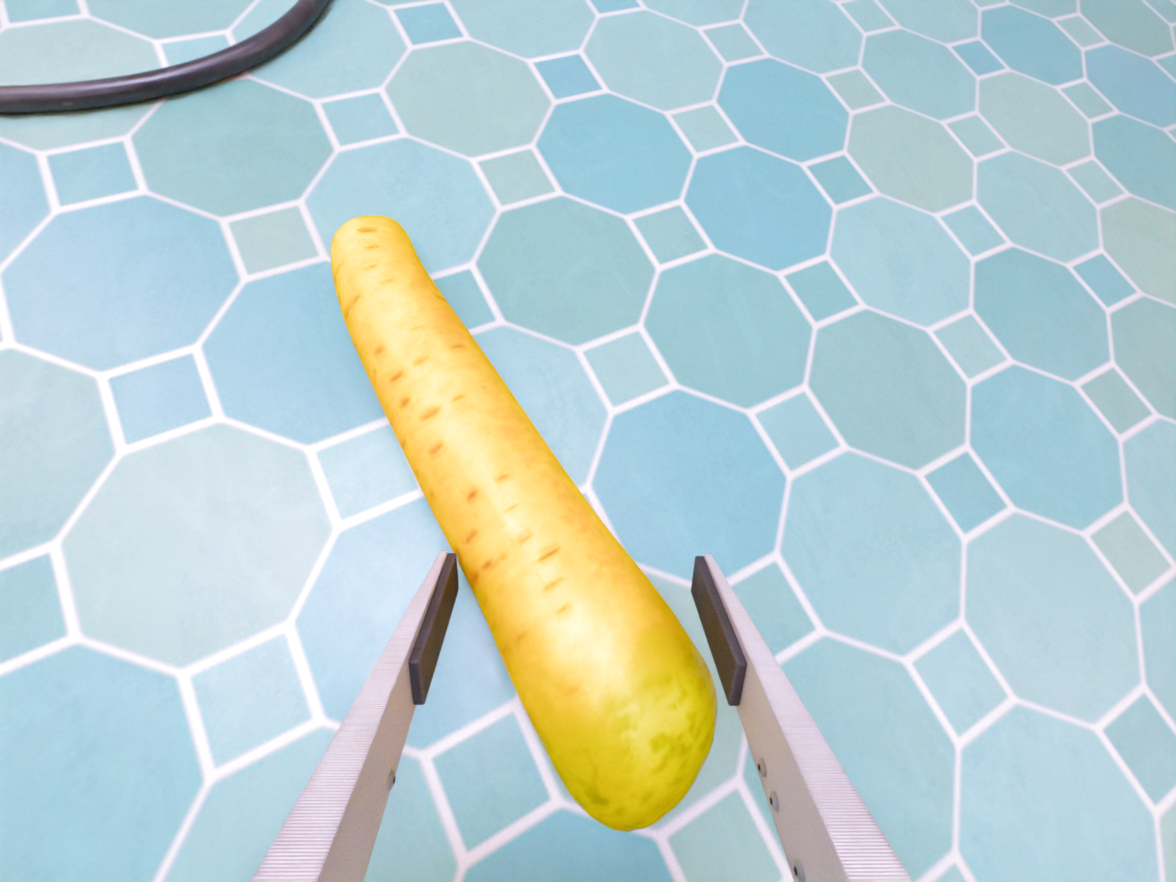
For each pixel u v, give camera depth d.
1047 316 0.205
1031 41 0.273
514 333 0.166
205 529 0.133
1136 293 0.217
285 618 0.129
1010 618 0.158
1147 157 0.252
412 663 0.089
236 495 0.137
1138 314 0.213
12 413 0.135
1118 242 0.227
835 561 0.156
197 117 0.176
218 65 0.178
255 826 0.114
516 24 0.217
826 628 0.148
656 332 0.174
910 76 0.246
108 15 0.186
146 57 0.182
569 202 0.188
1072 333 0.203
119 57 0.180
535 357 0.164
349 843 0.065
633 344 0.171
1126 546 0.173
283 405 0.147
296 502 0.138
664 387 0.168
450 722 0.126
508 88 0.203
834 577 0.154
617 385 0.165
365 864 0.071
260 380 0.148
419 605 0.100
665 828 0.125
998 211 0.222
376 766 0.075
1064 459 0.182
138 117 0.173
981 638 0.154
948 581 0.159
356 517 0.139
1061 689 0.153
